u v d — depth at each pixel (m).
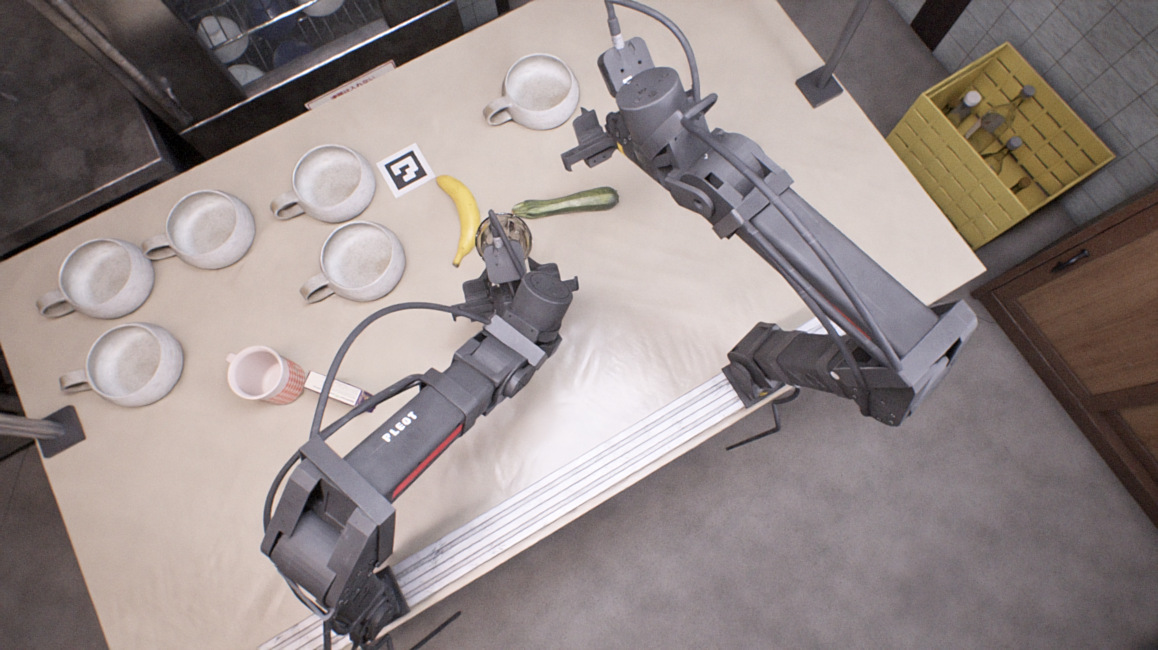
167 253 1.061
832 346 0.710
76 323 1.055
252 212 1.101
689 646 1.671
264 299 1.062
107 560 0.962
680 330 1.041
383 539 0.567
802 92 1.142
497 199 1.102
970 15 1.910
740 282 1.060
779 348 0.794
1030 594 1.694
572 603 1.700
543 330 0.754
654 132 0.603
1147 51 1.539
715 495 1.765
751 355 0.840
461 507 0.976
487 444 0.999
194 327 1.051
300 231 1.091
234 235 1.030
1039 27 1.744
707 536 1.739
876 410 0.629
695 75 0.622
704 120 0.614
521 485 0.983
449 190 1.075
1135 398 1.567
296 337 1.045
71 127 1.164
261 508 0.978
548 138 1.130
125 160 1.146
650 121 0.599
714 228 0.632
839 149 1.118
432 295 1.060
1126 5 1.529
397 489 0.593
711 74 1.158
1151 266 1.367
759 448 1.795
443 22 1.356
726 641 1.673
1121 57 1.598
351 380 1.026
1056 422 1.804
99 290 1.060
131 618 0.942
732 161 0.525
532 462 0.991
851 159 1.113
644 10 0.606
